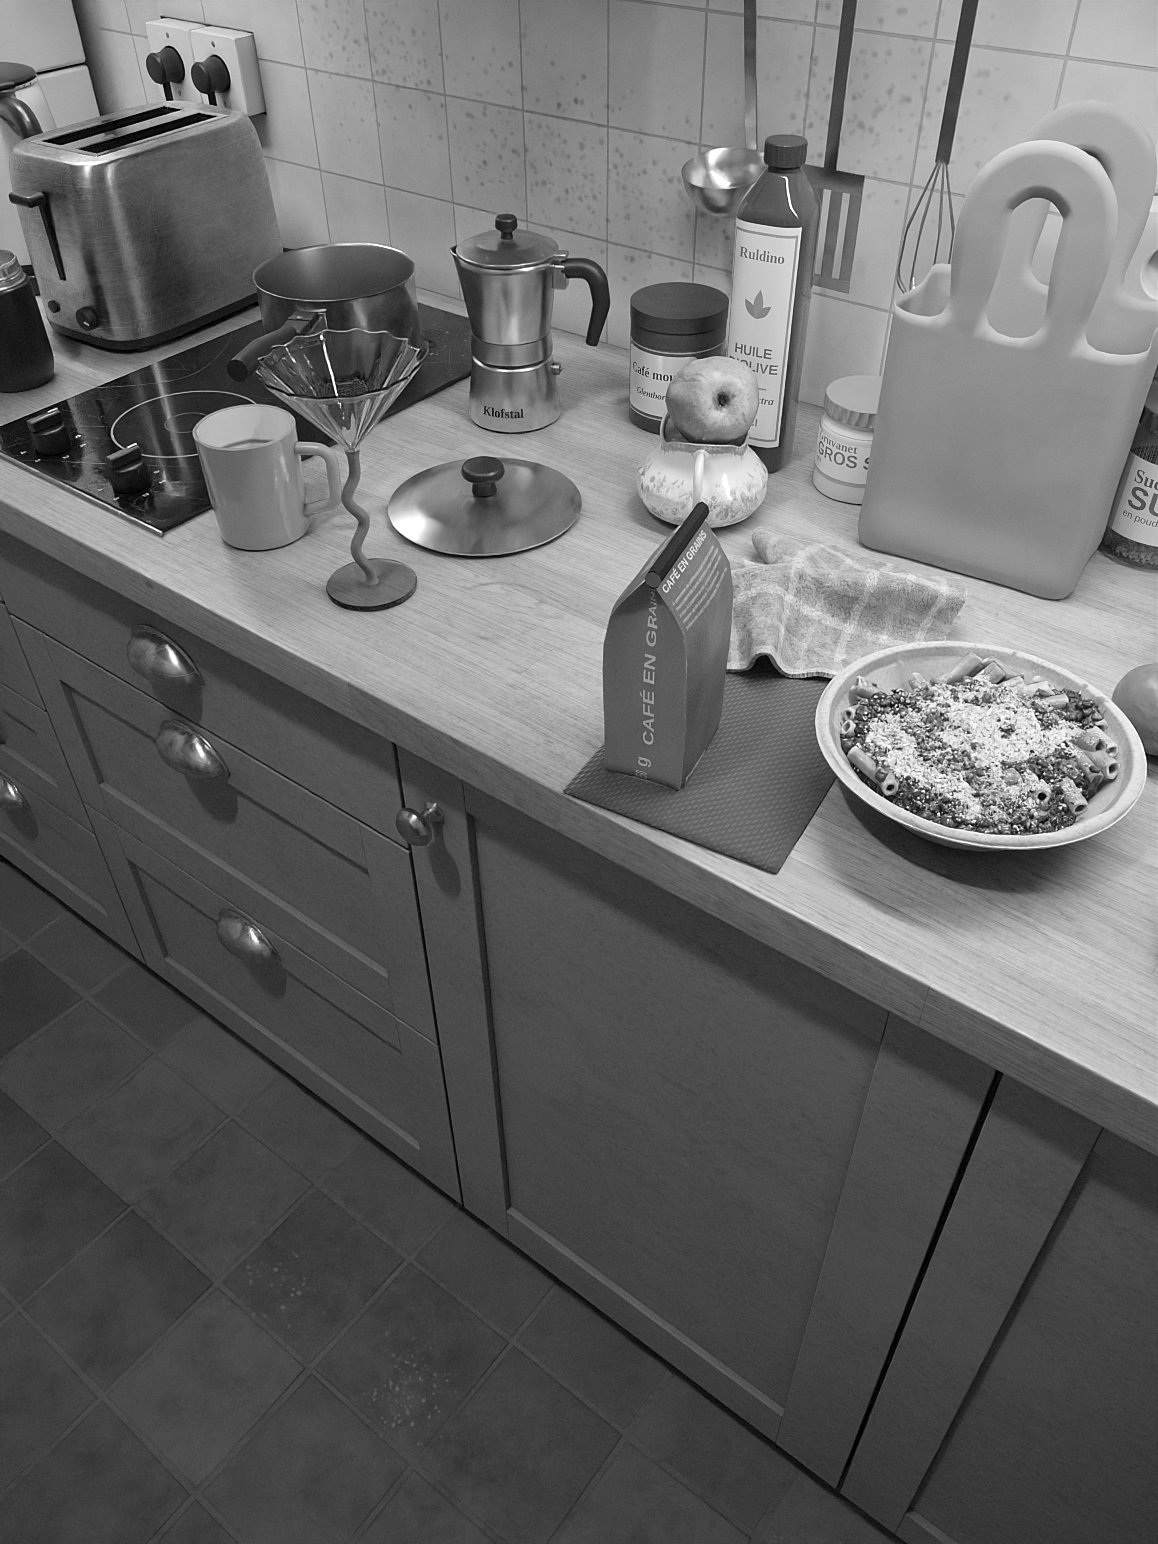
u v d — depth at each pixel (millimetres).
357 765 1004
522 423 1164
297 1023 1468
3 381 1239
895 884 727
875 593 883
